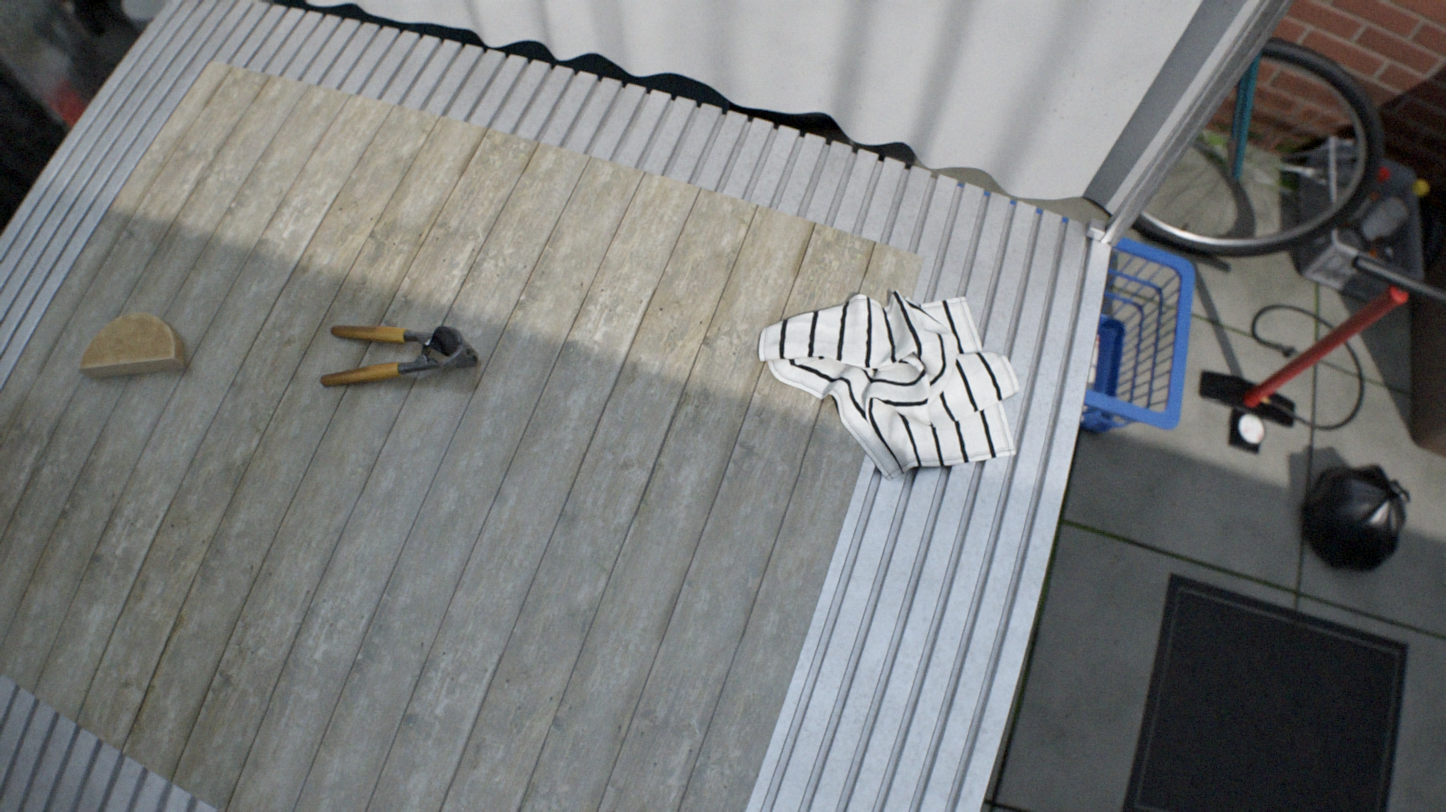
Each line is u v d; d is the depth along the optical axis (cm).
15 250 100.7
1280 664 167.4
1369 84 180.8
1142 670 168.1
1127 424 187.2
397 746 80.3
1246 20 67.2
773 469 90.6
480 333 95.9
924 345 90.0
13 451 90.5
